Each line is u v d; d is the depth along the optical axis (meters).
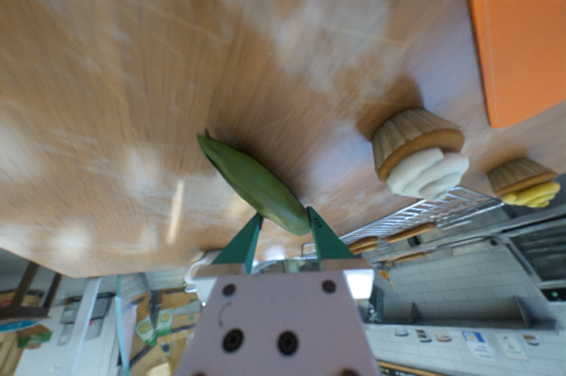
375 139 0.136
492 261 1.607
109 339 5.643
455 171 0.104
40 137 0.094
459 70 0.104
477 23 0.082
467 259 1.743
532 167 0.217
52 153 0.103
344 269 0.101
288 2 0.066
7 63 0.067
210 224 0.234
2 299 3.417
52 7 0.058
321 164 0.161
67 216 0.160
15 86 0.073
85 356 5.295
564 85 0.126
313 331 0.065
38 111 0.083
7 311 2.119
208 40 0.072
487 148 0.191
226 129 0.110
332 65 0.089
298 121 0.115
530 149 0.212
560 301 1.008
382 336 2.328
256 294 0.080
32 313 2.447
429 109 0.126
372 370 0.054
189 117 0.099
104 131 0.097
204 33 0.070
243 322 0.070
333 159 0.158
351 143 0.143
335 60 0.087
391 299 2.284
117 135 0.101
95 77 0.076
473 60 0.100
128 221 0.188
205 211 0.200
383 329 2.327
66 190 0.131
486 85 0.114
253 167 0.117
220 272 0.105
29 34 0.062
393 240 0.395
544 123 0.169
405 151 0.109
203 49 0.074
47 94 0.078
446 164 0.101
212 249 0.340
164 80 0.081
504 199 0.238
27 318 2.299
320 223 0.155
